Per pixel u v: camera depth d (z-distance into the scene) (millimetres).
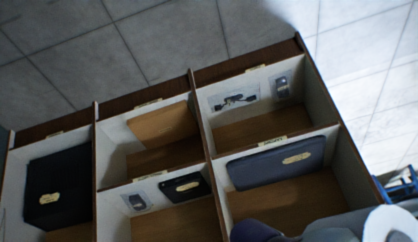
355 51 1564
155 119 1515
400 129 2268
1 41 1246
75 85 1489
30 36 1246
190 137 1725
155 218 1571
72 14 1195
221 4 1248
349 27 1434
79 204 1470
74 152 1624
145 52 1388
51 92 1505
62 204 1499
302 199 1403
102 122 1530
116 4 1186
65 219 1564
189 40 1369
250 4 1266
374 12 1385
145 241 1532
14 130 1692
